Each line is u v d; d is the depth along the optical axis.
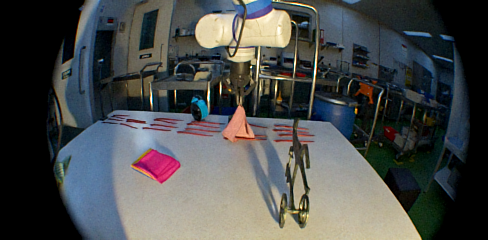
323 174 0.533
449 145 0.780
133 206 0.308
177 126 0.805
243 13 0.340
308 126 0.930
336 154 0.658
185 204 0.371
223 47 3.523
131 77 1.558
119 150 0.522
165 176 0.448
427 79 3.229
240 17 0.365
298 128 0.883
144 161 0.470
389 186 1.060
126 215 0.269
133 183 0.387
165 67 2.023
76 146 0.425
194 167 0.524
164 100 2.174
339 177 0.515
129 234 0.221
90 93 0.656
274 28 0.364
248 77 0.640
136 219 0.273
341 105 1.178
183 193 0.407
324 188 0.467
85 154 0.410
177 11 3.131
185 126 0.814
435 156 1.795
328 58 3.658
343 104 1.166
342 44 3.457
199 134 0.736
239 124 0.709
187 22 3.260
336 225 0.329
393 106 3.398
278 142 0.736
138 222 0.268
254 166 0.564
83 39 0.491
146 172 0.420
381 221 0.303
